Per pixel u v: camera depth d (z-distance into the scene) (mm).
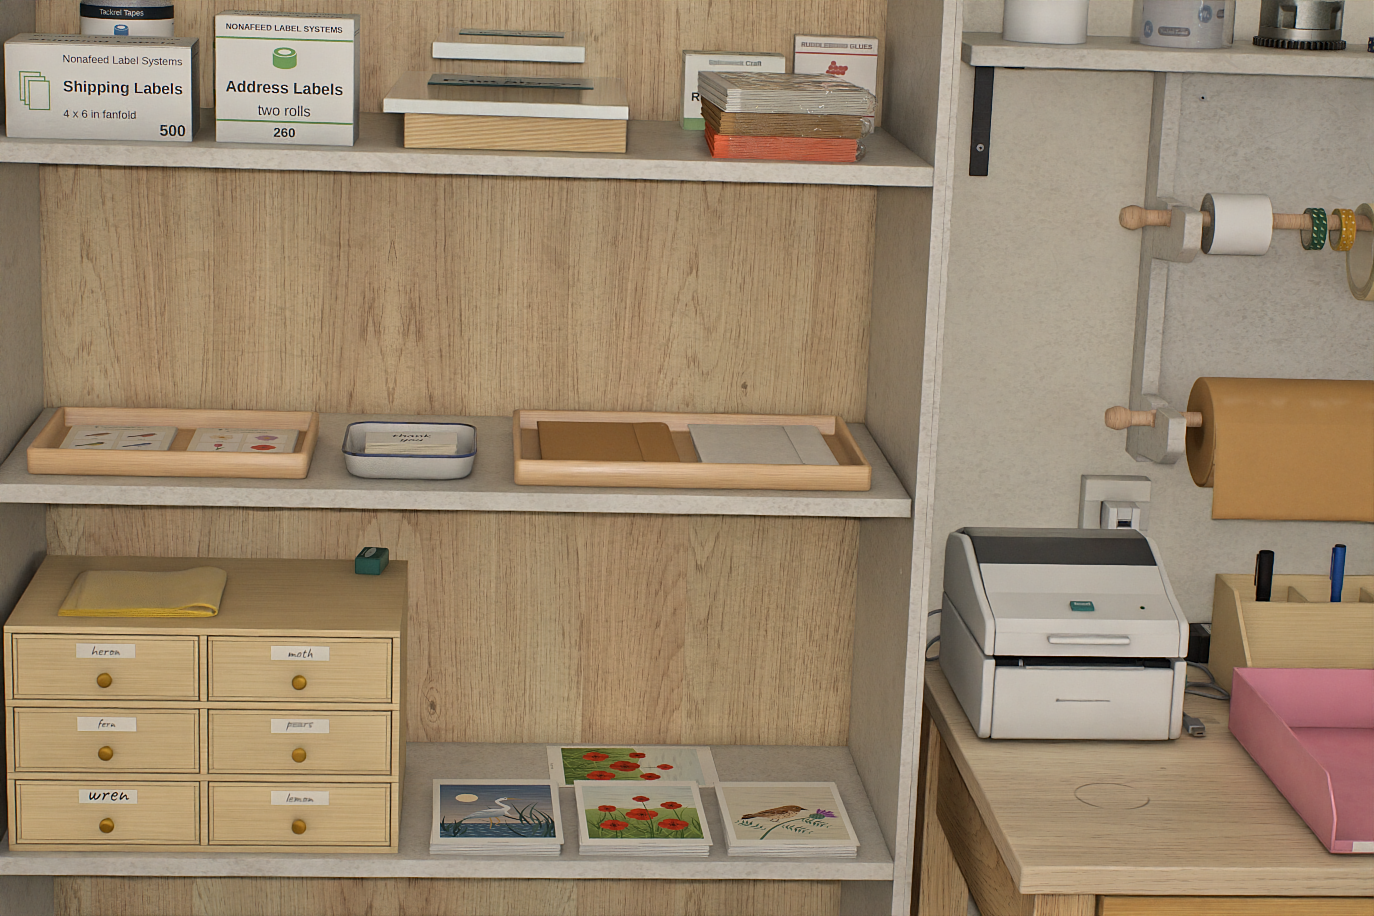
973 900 2978
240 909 2900
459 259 2752
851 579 2864
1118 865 2271
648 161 2402
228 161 2374
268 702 2511
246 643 2496
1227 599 2748
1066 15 2613
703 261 2771
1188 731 2619
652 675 2872
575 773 2788
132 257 2727
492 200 2740
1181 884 2274
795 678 2885
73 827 2525
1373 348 2846
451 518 2815
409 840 2589
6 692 2490
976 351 2831
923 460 2482
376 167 2385
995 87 2767
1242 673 2610
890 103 2688
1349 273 2764
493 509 2473
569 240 2756
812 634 2875
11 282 2552
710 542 2842
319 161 2380
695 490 2503
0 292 2495
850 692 2893
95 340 2744
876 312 2758
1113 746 2572
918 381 2486
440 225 2742
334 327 2759
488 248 2752
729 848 2580
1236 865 2281
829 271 2783
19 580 2627
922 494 2489
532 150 2431
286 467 2485
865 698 2786
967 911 2899
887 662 2642
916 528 2496
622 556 2839
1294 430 2709
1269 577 2755
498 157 2391
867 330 2801
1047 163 2790
